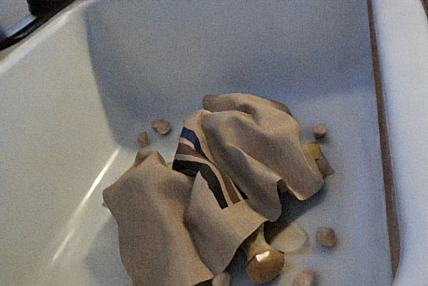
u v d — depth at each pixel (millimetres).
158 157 389
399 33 209
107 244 428
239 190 383
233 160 398
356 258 321
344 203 369
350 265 318
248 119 422
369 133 420
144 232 374
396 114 162
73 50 527
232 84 568
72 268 415
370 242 323
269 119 411
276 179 346
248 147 403
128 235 381
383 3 244
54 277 412
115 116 578
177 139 524
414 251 113
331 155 425
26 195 427
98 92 556
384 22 225
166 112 608
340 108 484
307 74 530
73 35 532
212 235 338
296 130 393
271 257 315
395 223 161
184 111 595
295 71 532
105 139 549
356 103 479
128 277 382
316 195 388
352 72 508
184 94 598
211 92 582
